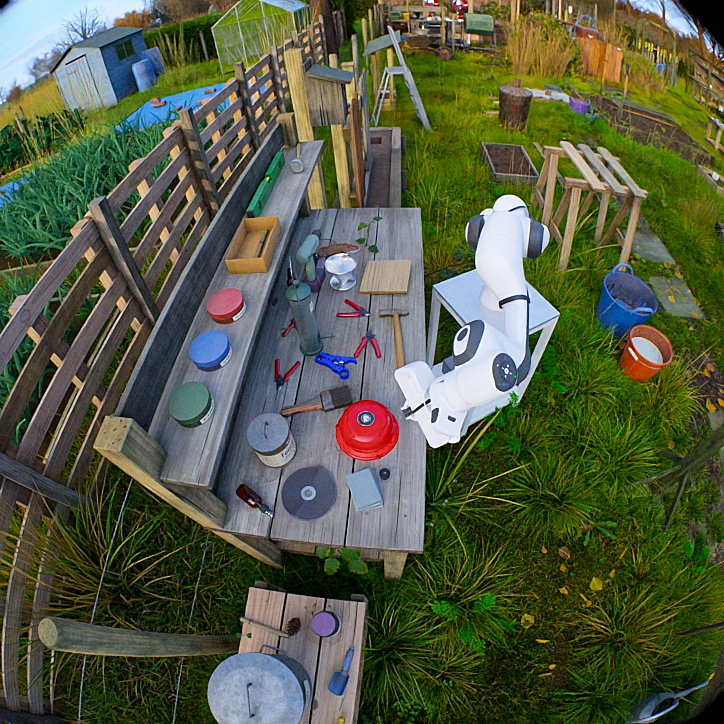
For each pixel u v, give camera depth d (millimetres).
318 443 1124
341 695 963
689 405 1871
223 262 1080
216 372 847
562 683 1197
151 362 760
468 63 6656
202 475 705
